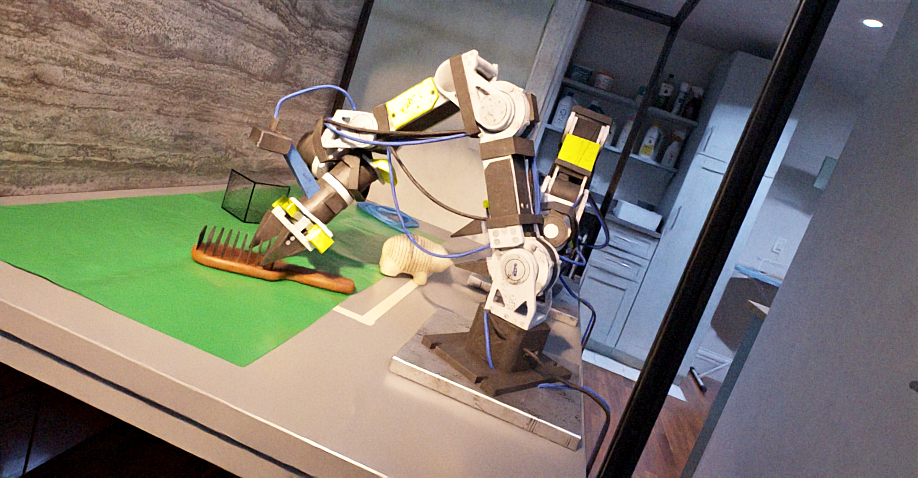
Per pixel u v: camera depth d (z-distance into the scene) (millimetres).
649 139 3970
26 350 535
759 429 1497
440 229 1563
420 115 749
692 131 3931
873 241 1306
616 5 1416
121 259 683
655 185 4185
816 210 1725
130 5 832
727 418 1698
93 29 789
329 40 1436
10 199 749
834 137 3922
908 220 1212
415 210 1859
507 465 544
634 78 4131
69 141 817
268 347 603
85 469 1465
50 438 1176
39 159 782
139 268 680
